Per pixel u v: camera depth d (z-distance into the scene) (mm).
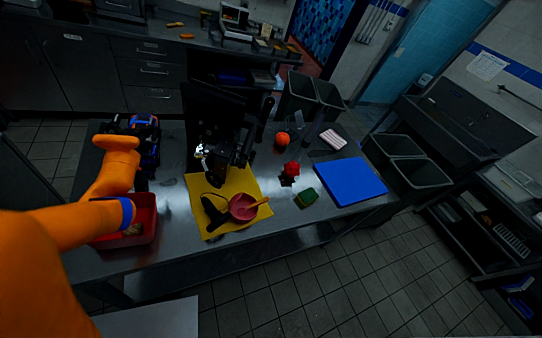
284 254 1414
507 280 2017
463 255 2277
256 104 2667
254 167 987
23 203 841
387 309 1630
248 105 2595
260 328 1306
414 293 1793
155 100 1944
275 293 1462
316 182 1049
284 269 1590
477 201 2030
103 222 335
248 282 1456
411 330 1580
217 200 812
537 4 1867
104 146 470
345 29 2896
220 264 1252
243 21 2100
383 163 1580
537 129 1927
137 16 1572
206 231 719
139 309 663
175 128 997
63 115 1894
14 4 1268
